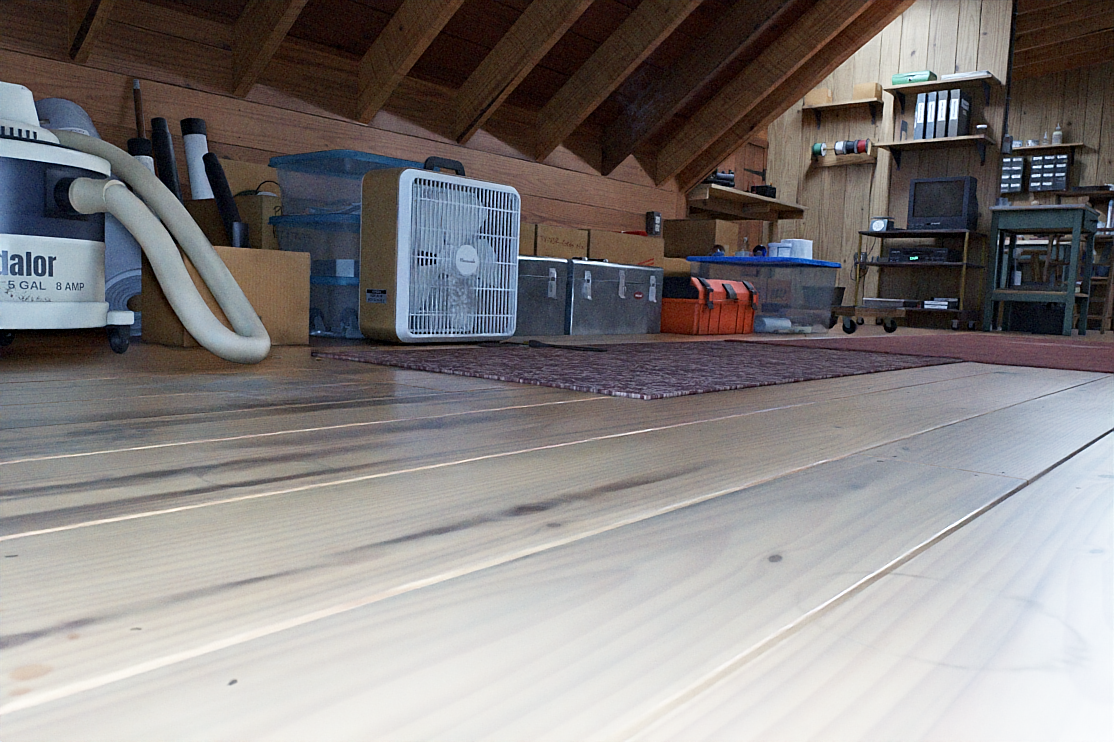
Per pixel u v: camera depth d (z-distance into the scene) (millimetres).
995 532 507
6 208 1198
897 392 1319
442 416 874
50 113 2108
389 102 3103
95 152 1422
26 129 1265
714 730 260
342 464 621
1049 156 8286
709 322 3131
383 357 1495
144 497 505
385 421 831
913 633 345
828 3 3818
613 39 3431
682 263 3863
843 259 6271
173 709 259
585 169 3986
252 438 709
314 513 487
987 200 5641
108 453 625
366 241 1912
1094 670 316
